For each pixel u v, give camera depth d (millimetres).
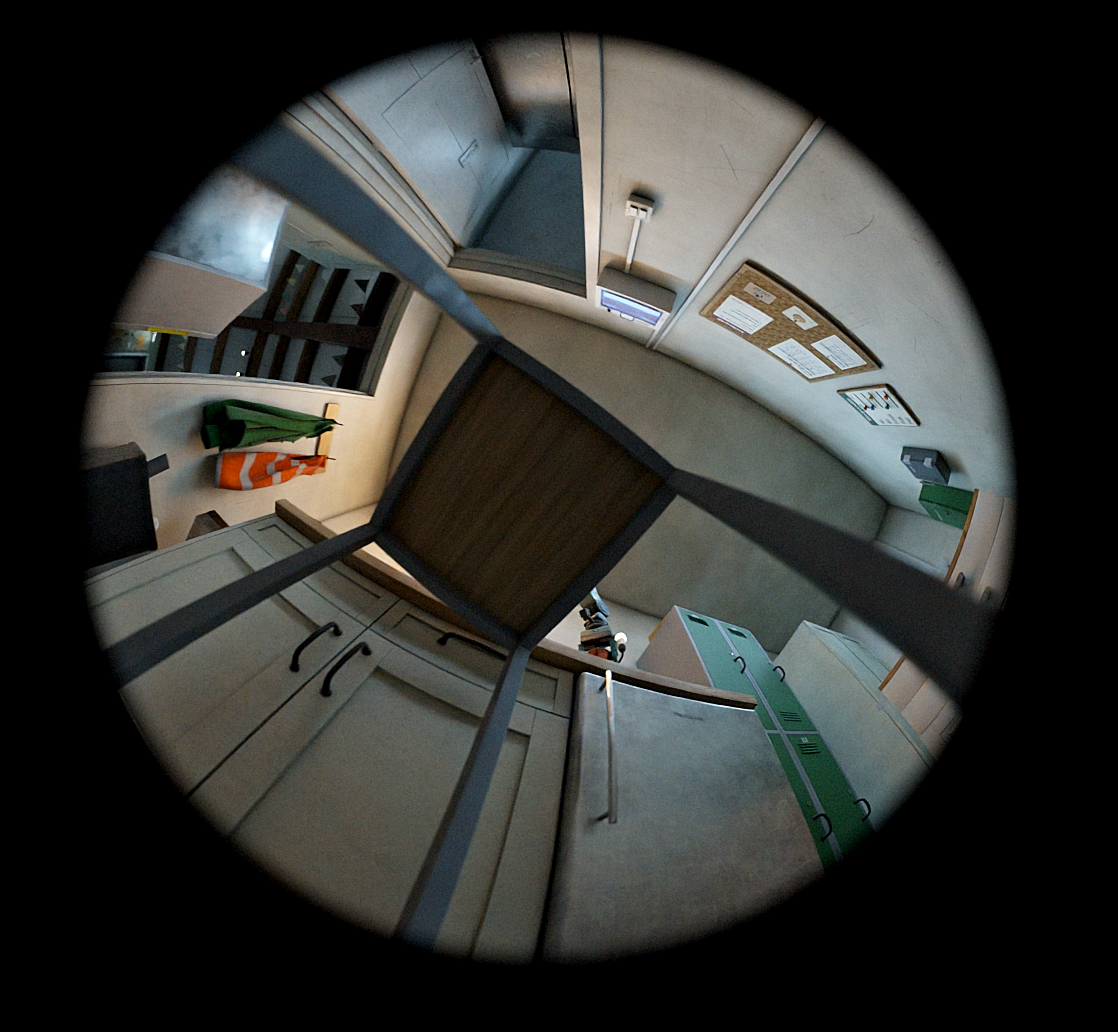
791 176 262
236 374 3858
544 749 420
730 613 2232
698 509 2115
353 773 253
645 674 657
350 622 517
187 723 133
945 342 269
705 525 2130
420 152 721
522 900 144
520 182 1732
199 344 3360
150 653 92
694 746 447
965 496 590
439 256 1451
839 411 1197
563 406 484
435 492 542
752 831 228
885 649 1304
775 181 301
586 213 768
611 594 2331
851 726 798
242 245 385
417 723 389
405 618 619
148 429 422
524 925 104
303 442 1348
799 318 761
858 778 521
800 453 1905
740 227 530
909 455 871
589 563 529
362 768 268
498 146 1073
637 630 2027
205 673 222
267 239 467
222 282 390
